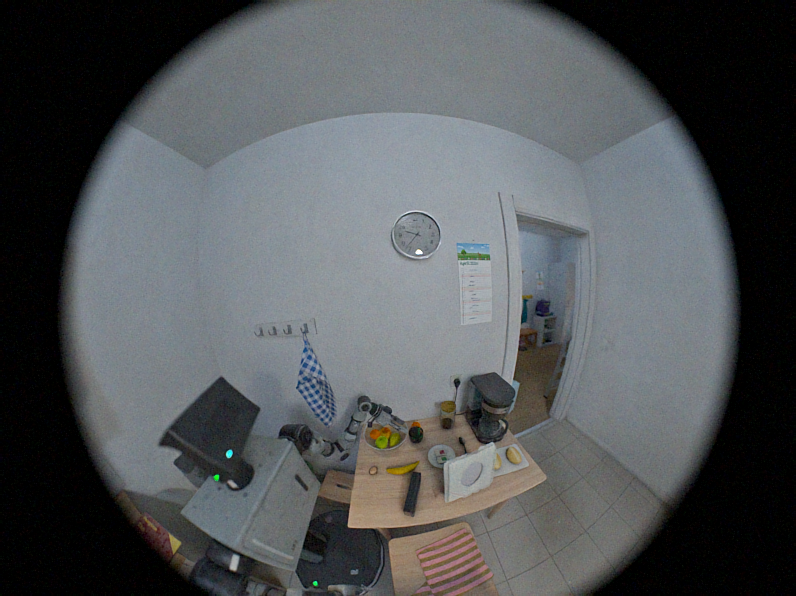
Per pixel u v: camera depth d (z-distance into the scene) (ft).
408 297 2.652
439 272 2.617
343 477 2.799
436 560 0.850
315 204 2.264
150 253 1.023
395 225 2.382
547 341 9.964
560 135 1.686
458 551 0.926
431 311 2.718
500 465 1.601
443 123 2.078
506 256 2.642
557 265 9.108
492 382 2.418
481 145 2.206
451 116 2.030
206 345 2.338
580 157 2.017
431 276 2.619
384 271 2.555
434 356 2.863
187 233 1.753
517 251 2.599
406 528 1.942
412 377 2.906
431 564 0.801
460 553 0.891
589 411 2.874
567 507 1.281
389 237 2.466
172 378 1.383
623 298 2.120
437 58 0.846
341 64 0.869
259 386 2.745
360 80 1.210
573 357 3.543
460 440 2.340
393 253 2.516
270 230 2.261
